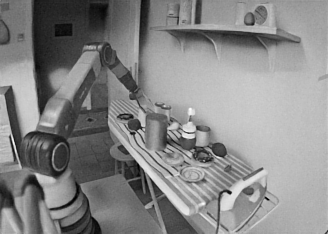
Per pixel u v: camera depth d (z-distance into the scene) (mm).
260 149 905
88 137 2784
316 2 549
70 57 3339
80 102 512
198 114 1283
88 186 819
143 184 1822
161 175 735
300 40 650
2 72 1841
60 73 3342
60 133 430
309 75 648
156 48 1621
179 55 1363
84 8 3139
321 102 622
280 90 774
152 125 846
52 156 388
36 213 144
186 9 1034
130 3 1583
